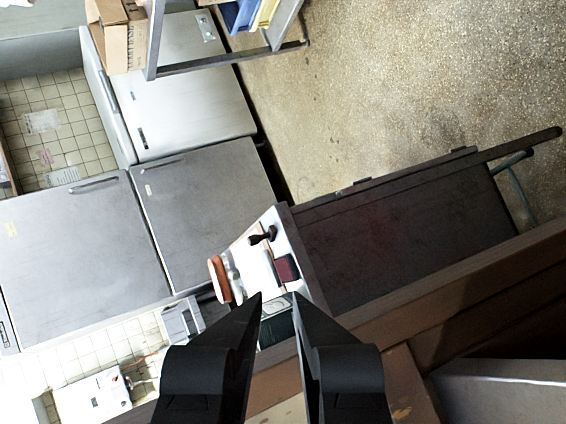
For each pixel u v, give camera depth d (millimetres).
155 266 2693
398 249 1092
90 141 3420
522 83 1409
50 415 2937
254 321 206
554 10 1263
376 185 1118
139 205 2800
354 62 2086
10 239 2503
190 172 2890
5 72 3235
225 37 3259
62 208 2618
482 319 518
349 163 2367
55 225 2586
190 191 2861
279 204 1023
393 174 1138
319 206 1057
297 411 435
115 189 2730
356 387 151
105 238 2648
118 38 1748
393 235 1097
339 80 2227
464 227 1163
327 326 188
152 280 2669
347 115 2256
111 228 2671
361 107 2140
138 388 3123
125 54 1848
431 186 1163
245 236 1240
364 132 2178
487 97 1532
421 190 1151
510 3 1366
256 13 2238
